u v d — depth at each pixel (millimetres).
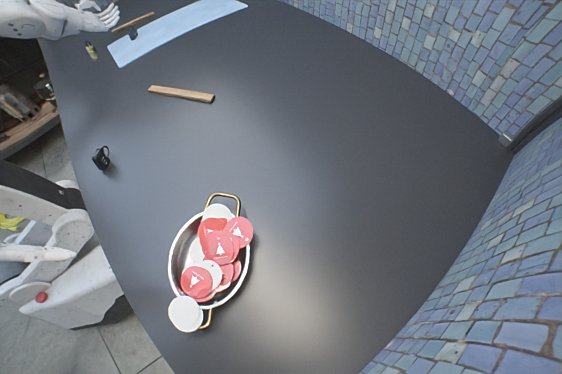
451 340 209
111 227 459
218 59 695
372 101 598
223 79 649
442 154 522
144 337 1015
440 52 562
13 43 1406
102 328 1021
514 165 467
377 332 364
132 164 530
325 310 387
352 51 701
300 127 562
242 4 875
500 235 300
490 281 234
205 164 523
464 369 160
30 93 1633
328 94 610
